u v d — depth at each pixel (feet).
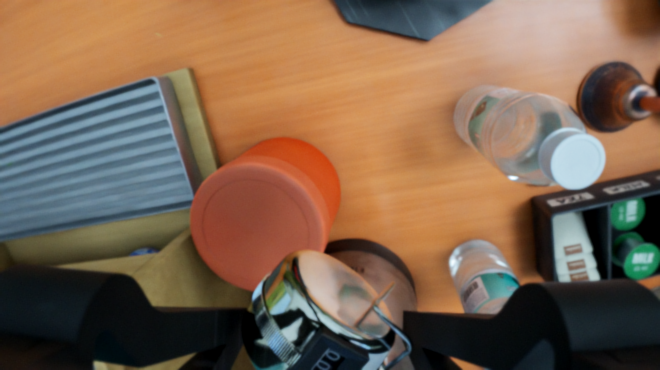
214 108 1.358
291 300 0.311
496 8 1.151
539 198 1.279
